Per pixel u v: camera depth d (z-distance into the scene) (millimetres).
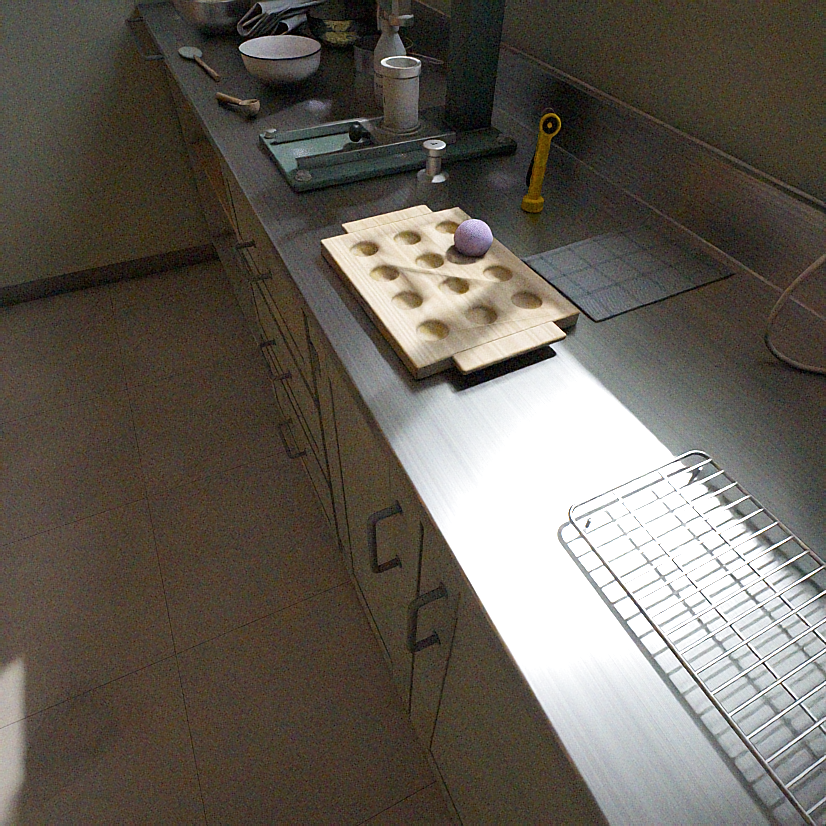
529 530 452
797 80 616
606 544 445
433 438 517
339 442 820
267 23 1307
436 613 581
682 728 356
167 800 1031
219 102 1092
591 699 367
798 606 396
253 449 1597
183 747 1090
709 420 537
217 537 1403
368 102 1105
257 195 834
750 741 338
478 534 449
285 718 1127
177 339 1920
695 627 400
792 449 514
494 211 812
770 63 636
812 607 412
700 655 387
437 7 1209
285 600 1295
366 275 661
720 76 692
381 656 1212
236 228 1145
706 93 716
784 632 399
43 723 1115
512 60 1009
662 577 426
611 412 543
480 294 638
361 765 1074
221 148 946
